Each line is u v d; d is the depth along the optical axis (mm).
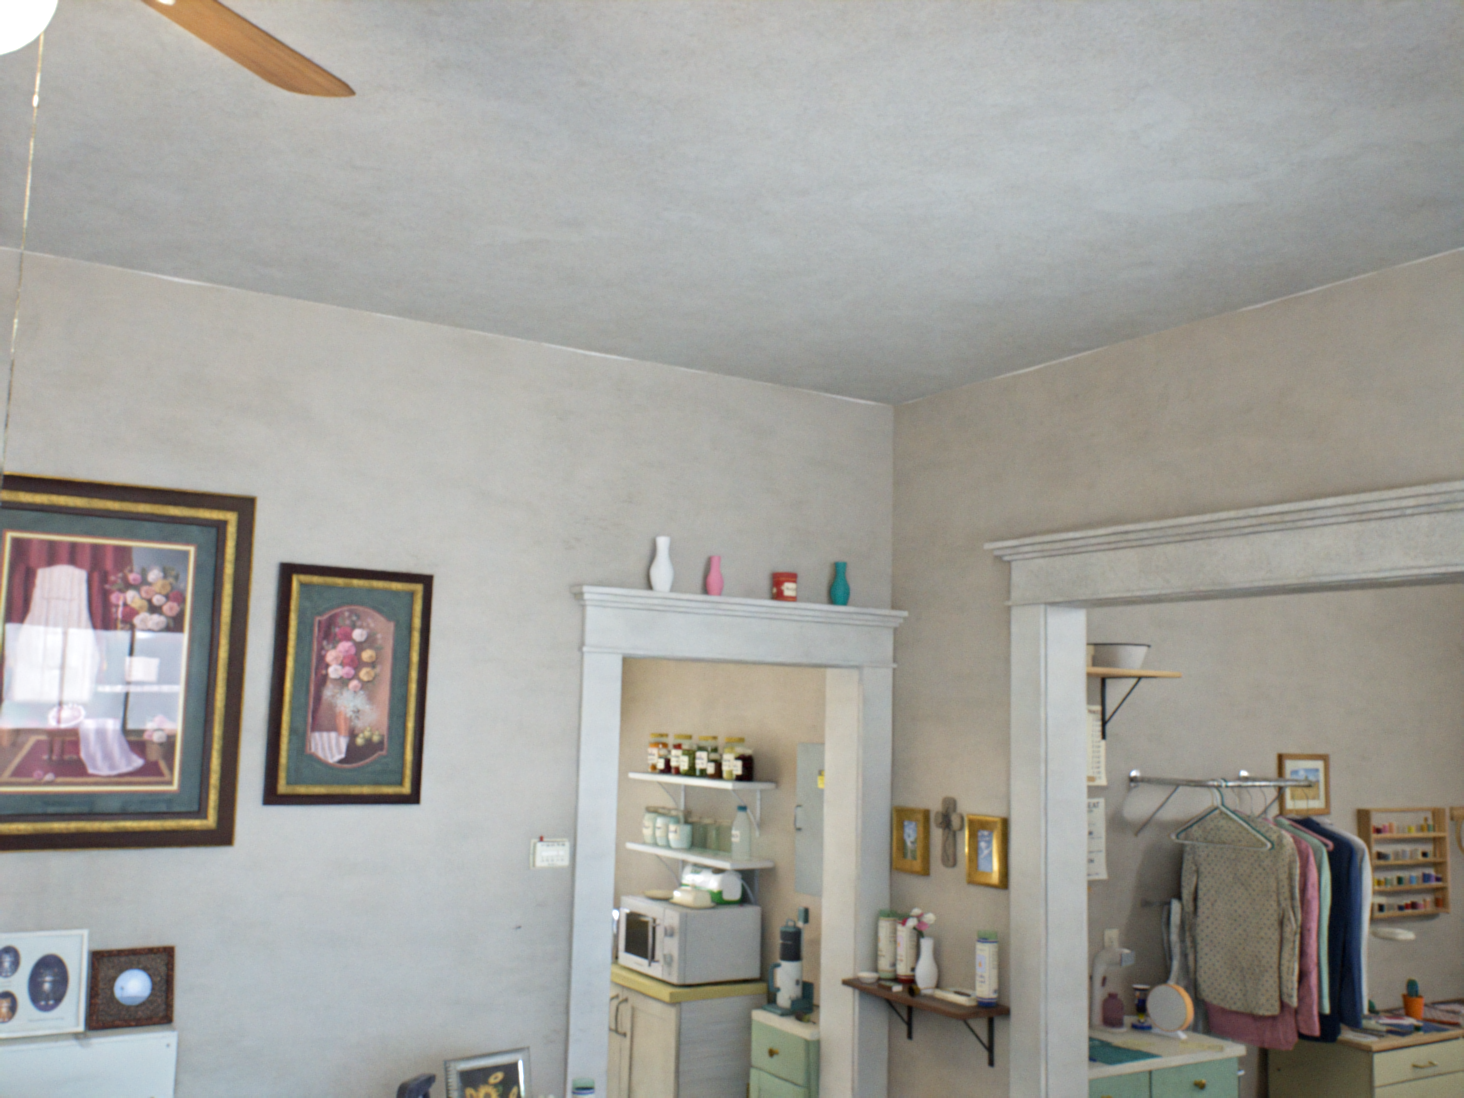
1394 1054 4910
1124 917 4911
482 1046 3631
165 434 3351
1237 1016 4810
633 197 2781
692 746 5524
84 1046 3024
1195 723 5198
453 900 3625
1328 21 2017
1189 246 2975
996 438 4124
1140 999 4654
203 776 3304
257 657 3418
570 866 3808
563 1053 3748
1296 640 5557
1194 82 2219
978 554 4147
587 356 3978
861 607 4418
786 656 4222
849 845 4347
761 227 2932
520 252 3135
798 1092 4393
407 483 3661
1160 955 4989
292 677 3434
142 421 3326
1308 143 2437
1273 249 2980
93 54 2228
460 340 3776
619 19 2068
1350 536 3076
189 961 3273
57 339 3243
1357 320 3133
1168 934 4995
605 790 3863
